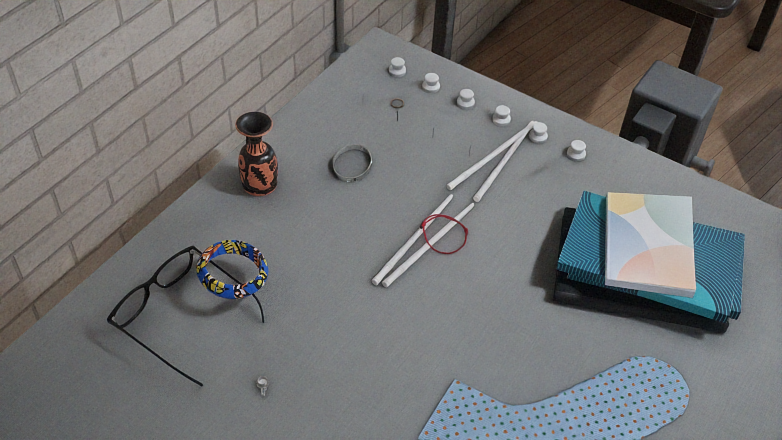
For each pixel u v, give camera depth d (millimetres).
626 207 1173
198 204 1235
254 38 1861
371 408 1046
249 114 1191
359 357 1089
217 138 1910
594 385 1072
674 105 1371
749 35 2988
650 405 1057
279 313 1126
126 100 1616
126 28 1535
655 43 2944
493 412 1043
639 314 1130
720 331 1123
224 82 1842
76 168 1586
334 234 1209
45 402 1037
